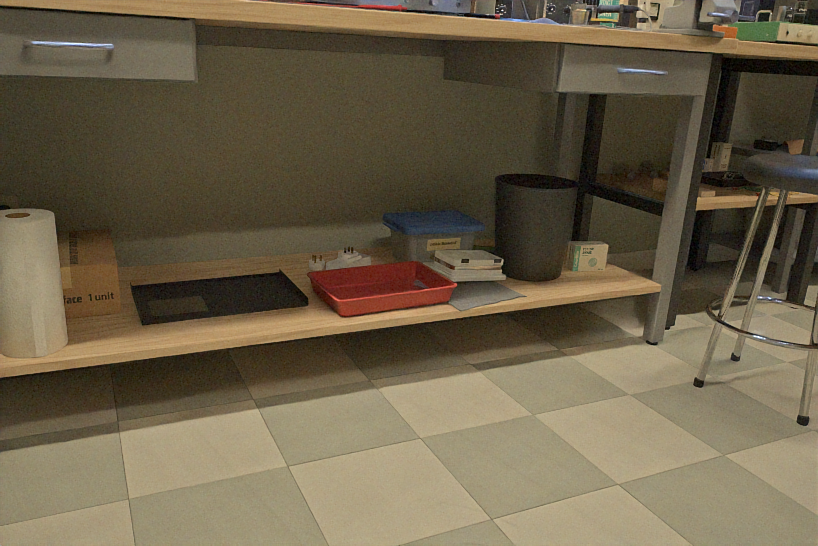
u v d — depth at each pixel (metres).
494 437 1.583
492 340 2.119
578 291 1.977
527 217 1.971
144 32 1.250
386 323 1.700
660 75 1.785
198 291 1.813
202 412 1.622
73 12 1.196
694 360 2.055
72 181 1.898
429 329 2.178
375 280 1.945
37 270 1.356
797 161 1.685
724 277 2.879
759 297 1.995
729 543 1.272
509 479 1.429
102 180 1.930
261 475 1.398
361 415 1.646
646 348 2.121
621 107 2.629
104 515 1.257
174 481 1.365
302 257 2.155
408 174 2.329
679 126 1.962
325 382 1.798
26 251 1.336
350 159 2.224
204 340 1.524
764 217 3.166
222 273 1.968
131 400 1.660
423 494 1.366
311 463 1.449
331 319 1.679
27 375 1.751
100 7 1.201
